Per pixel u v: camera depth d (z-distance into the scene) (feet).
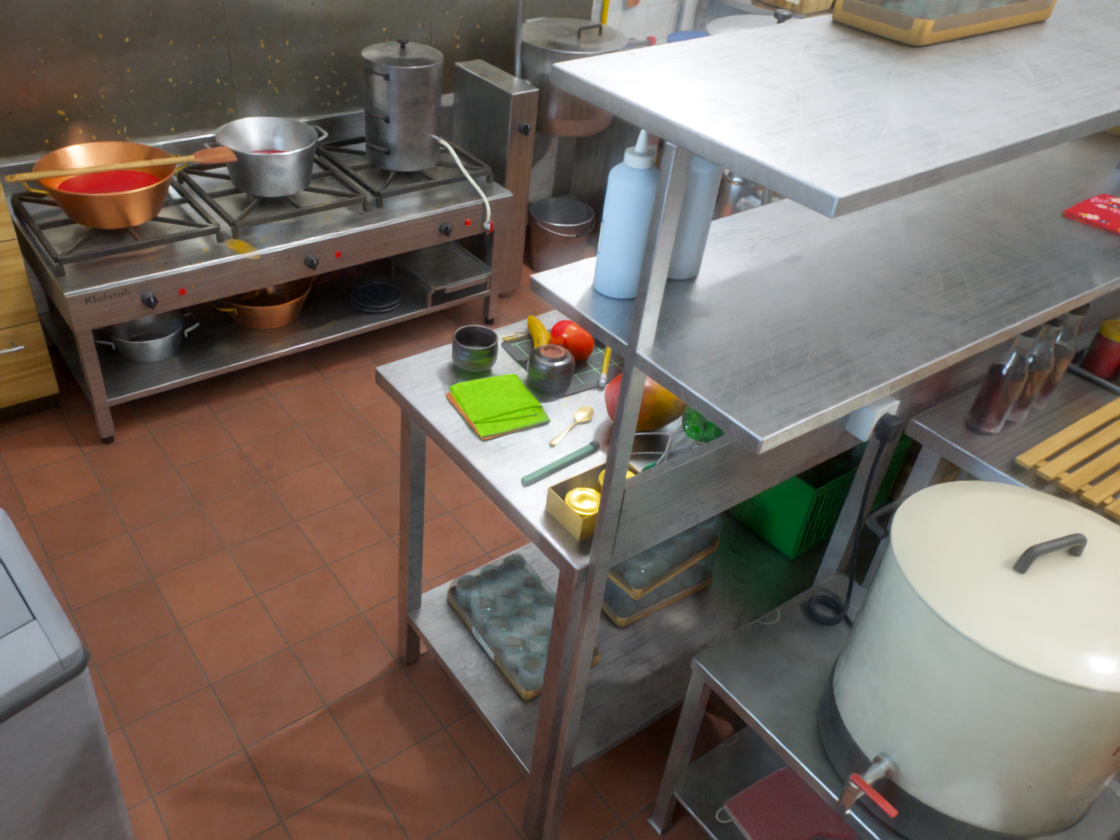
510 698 6.753
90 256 8.825
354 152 11.193
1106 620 4.178
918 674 4.451
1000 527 4.598
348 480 9.469
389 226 10.141
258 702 7.370
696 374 3.843
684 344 4.023
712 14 14.501
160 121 10.518
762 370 3.894
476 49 12.362
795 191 3.062
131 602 8.093
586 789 6.946
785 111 3.537
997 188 5.557
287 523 8.936
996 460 5.724
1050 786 4.408
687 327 4.137
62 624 5.117
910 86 3.836
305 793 6.802
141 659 7.638
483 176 11.260
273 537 8.780
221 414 10.216
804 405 3.711
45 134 9.935
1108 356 6.382
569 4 12.850
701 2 14.153
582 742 6.511
